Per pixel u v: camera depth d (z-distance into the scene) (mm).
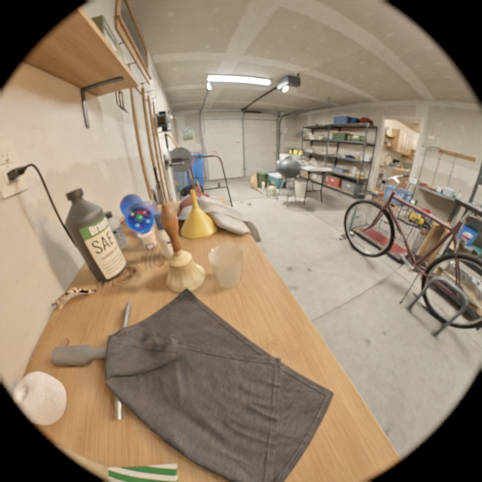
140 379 140
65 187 305
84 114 349
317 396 122
